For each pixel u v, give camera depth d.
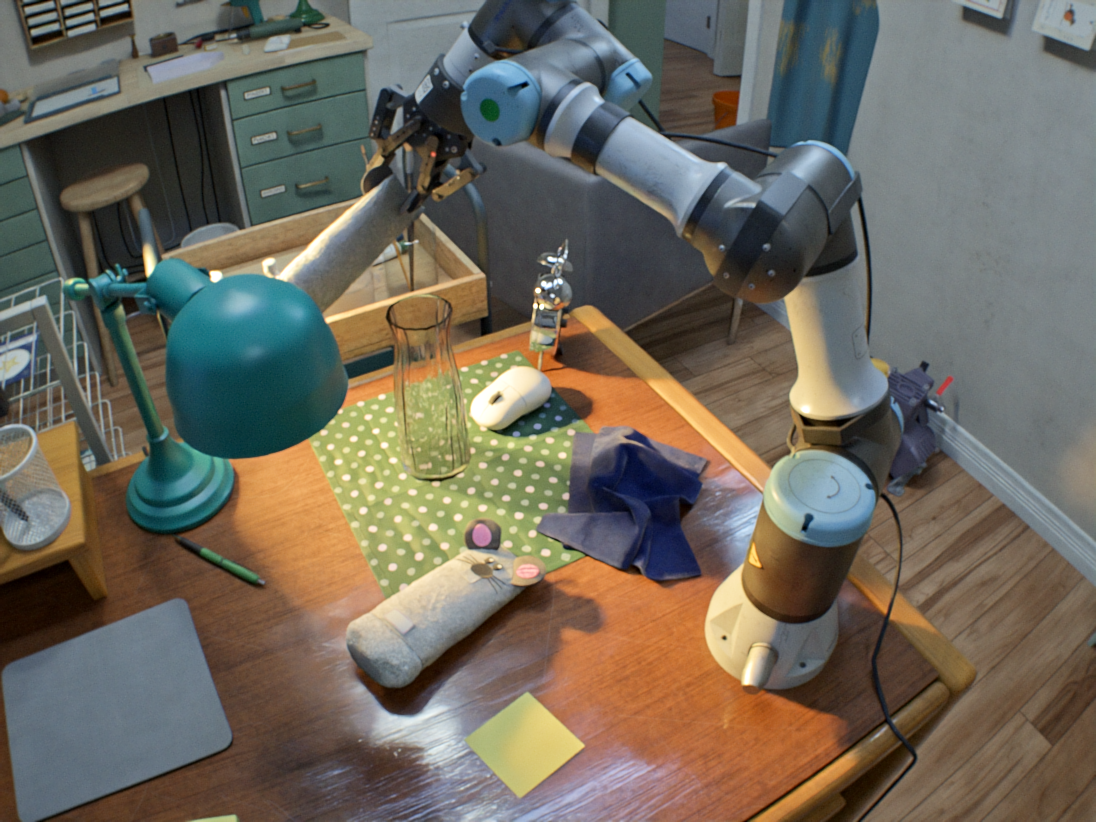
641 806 0.587
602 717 0.653
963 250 1.739
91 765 0.577
